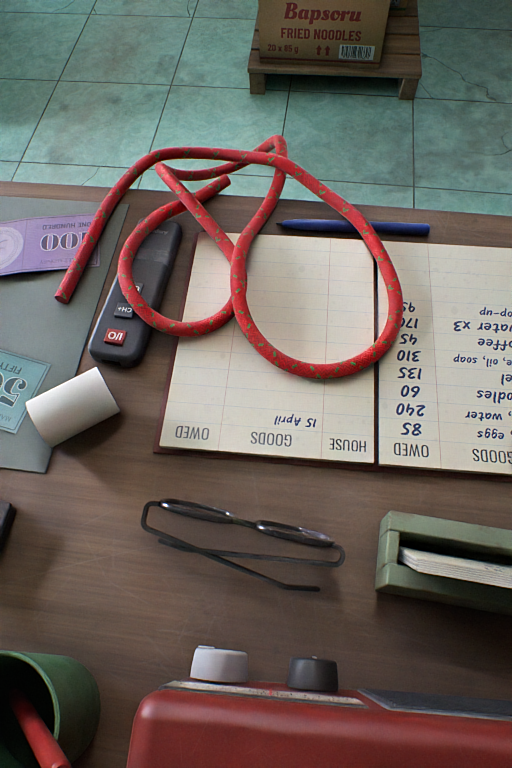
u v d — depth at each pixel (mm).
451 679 332
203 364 431
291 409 411
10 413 425
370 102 1711
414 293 453
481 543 336
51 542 381
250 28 1920
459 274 460
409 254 472
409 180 1549
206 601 359
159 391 432
